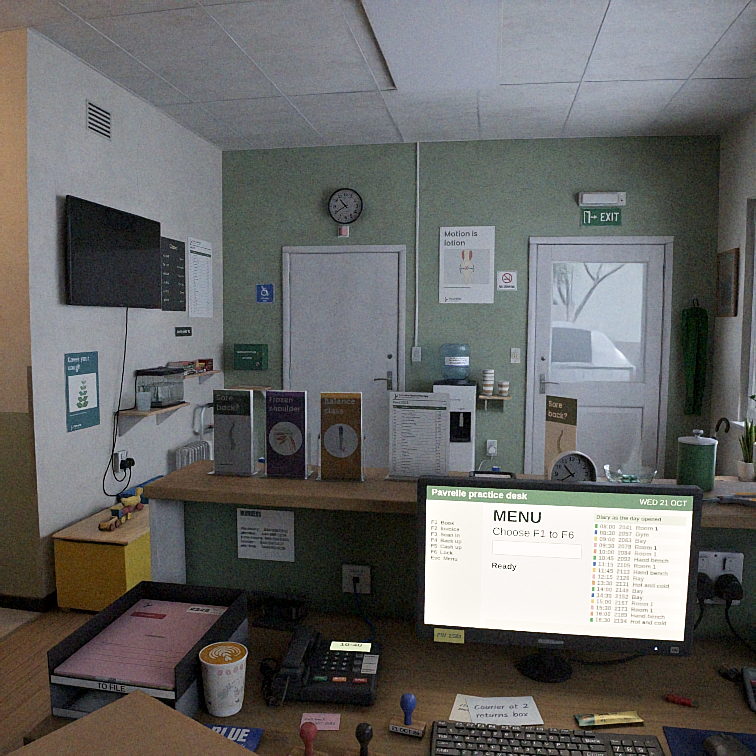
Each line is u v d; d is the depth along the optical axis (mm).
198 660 1193
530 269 4933
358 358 5231
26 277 3074
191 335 4813
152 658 1201
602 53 3287
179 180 4569
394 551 1585
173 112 4291
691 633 1214
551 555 1247
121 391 3840
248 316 5357
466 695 1251
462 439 4769
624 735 1091
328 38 3161
